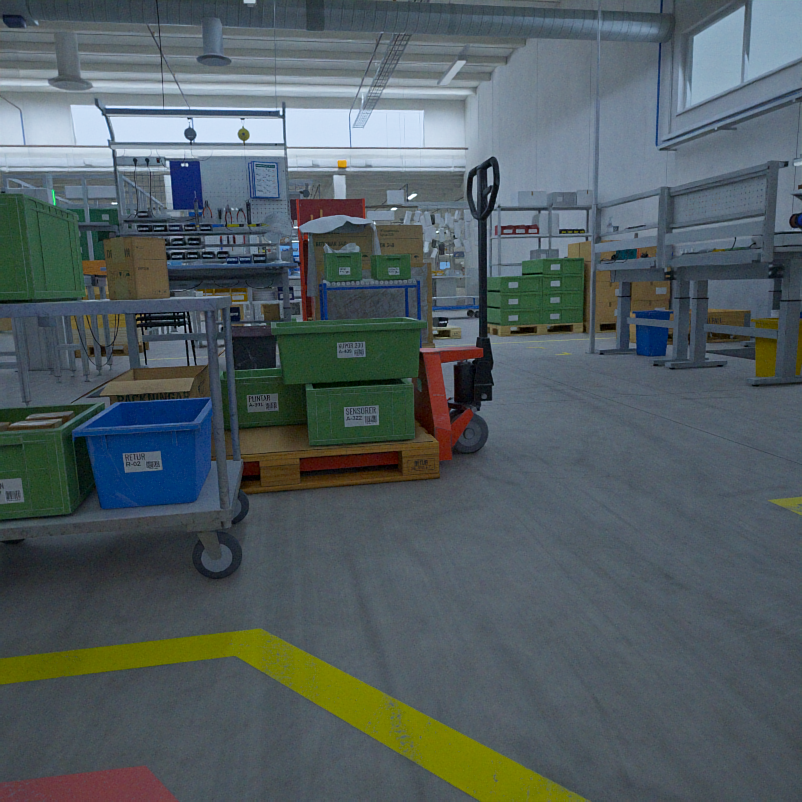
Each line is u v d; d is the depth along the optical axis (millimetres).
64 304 1485
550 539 1892
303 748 1064
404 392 2468
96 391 5027
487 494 2310
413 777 995
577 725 1100
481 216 2744
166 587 1659
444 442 2629
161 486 1660
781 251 4135
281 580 1679
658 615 1449
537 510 2134
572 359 6140
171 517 1608
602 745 1051
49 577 1738
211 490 1786
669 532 1917
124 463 1631
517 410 3795
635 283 9047
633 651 1312
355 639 1388
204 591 1630
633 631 1386
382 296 6467
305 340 2502
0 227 1479
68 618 1515
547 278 8920
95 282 5965
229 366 2033
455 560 1768
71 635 1439
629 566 1699
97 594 1632
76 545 1954
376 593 1592
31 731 1126
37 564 1825
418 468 2491
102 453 1617
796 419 3345
